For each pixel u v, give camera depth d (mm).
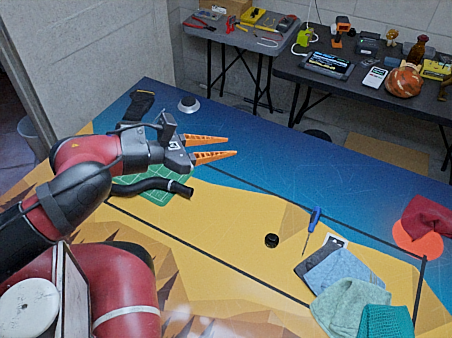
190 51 2855
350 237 1244
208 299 1098
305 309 1080
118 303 690
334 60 1888
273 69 1875
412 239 1241
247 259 1187
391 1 1965
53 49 1661
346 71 1822
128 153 695
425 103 1683
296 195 1364
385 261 1185
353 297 1019
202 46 2767
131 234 1248
